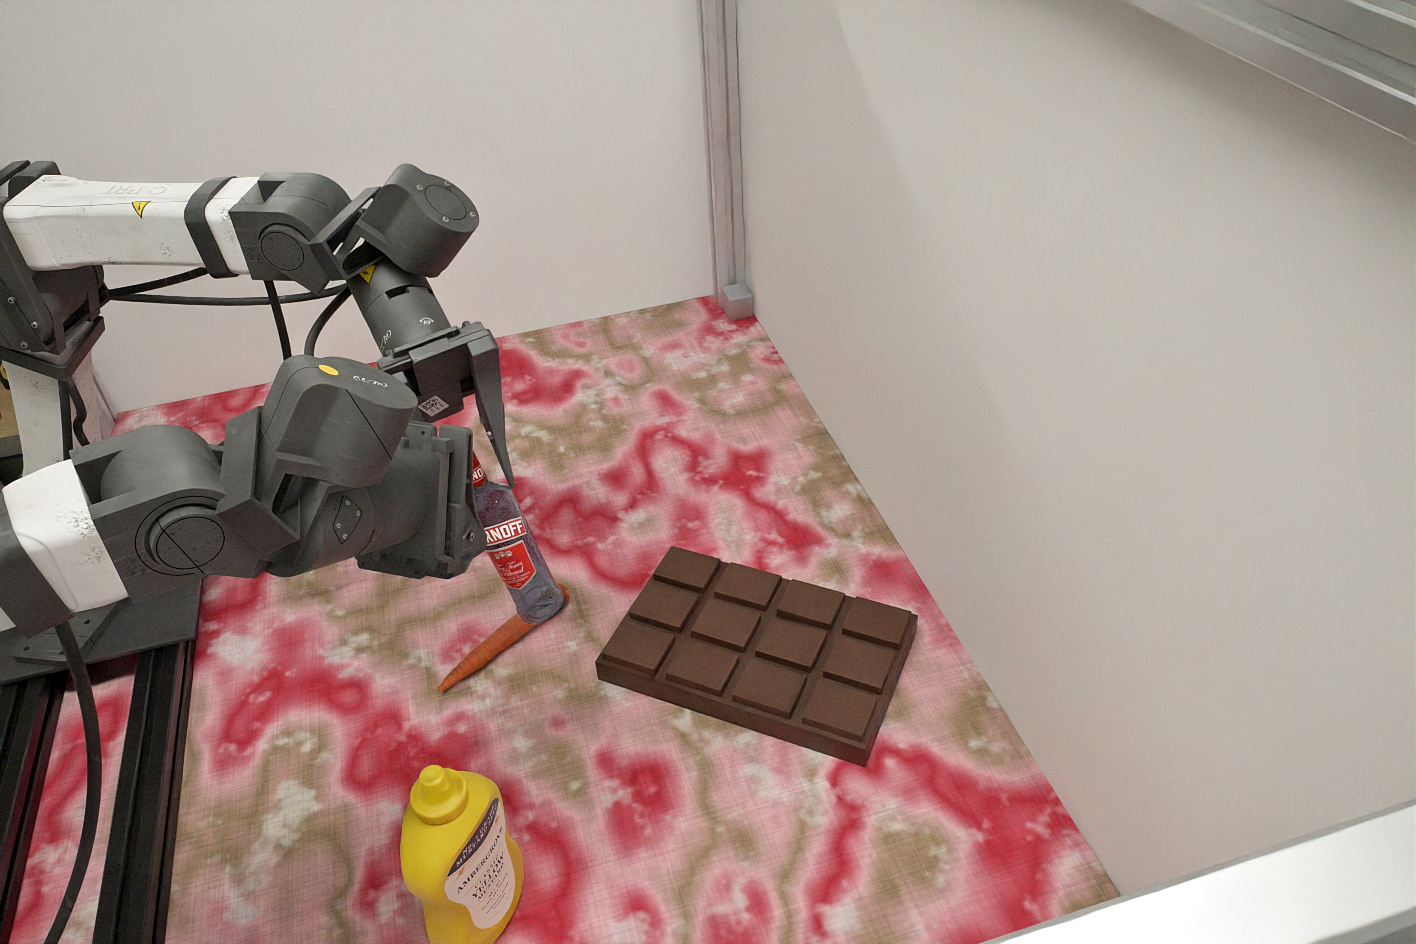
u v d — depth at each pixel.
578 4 1.298
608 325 1.557
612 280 1.543
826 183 1.145
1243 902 0.143
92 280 0.898
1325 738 0.585
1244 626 0.630
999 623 0.966
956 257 0.887
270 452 0.562
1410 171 0.455
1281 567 0.588
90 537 0.511
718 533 1.206
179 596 1.108
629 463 1.310
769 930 0.851
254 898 0.895
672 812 0.936
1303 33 0.455
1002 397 0.863
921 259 0.954
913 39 0.874
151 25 1.183
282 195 0.792
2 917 0.876
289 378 0.564
